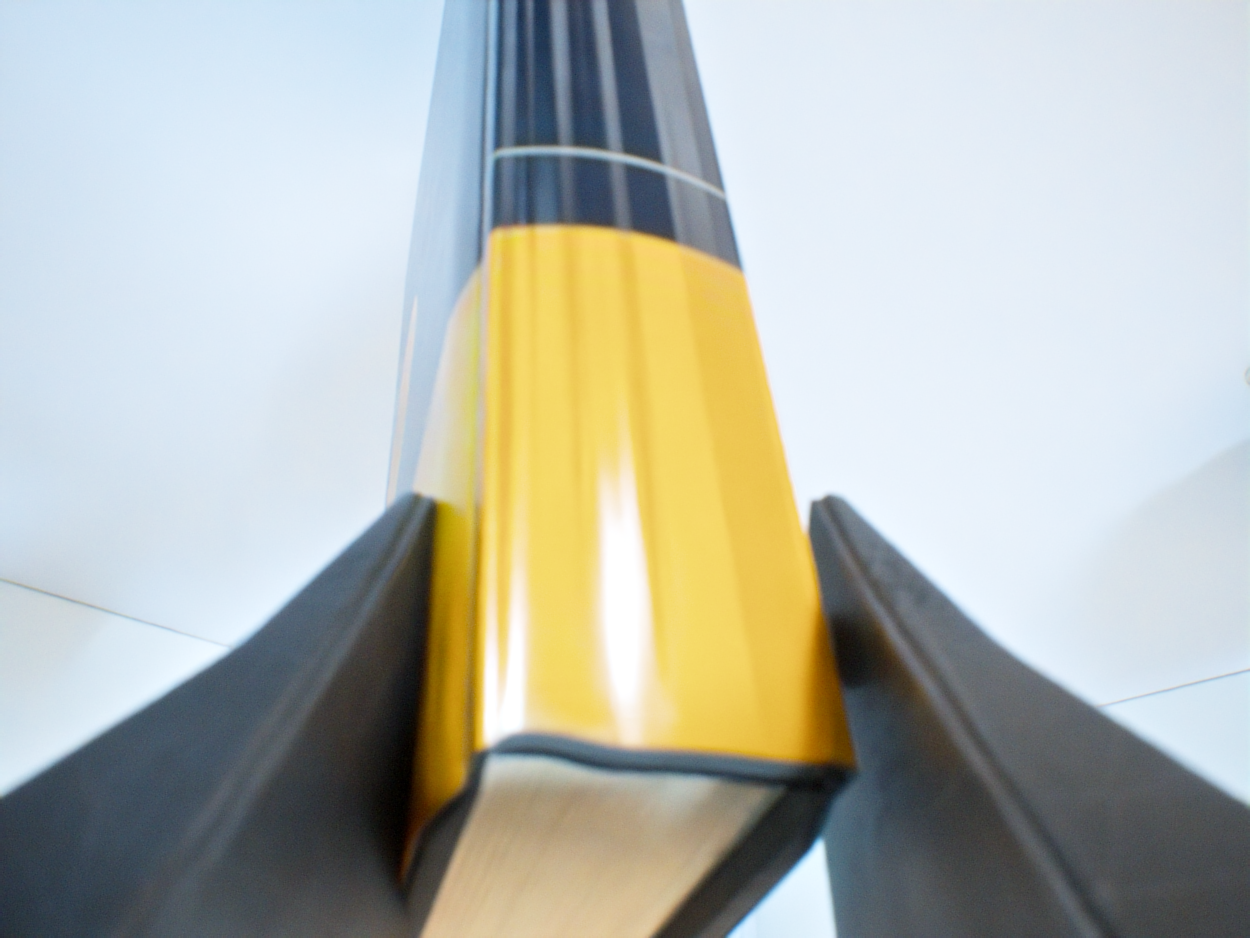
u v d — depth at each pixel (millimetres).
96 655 796
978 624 66
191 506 654
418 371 148
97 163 415
